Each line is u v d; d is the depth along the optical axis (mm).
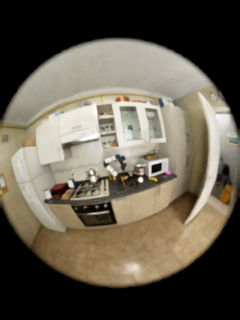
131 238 843
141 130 1045
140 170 1039
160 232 797
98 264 335
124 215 1037
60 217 863
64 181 1317
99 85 886
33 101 388
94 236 918
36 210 628
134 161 1457
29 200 566
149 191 1005
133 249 617
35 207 616
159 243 590
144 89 1089
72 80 532
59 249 392
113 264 358
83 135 935
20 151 414
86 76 561
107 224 982
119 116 948
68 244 601
